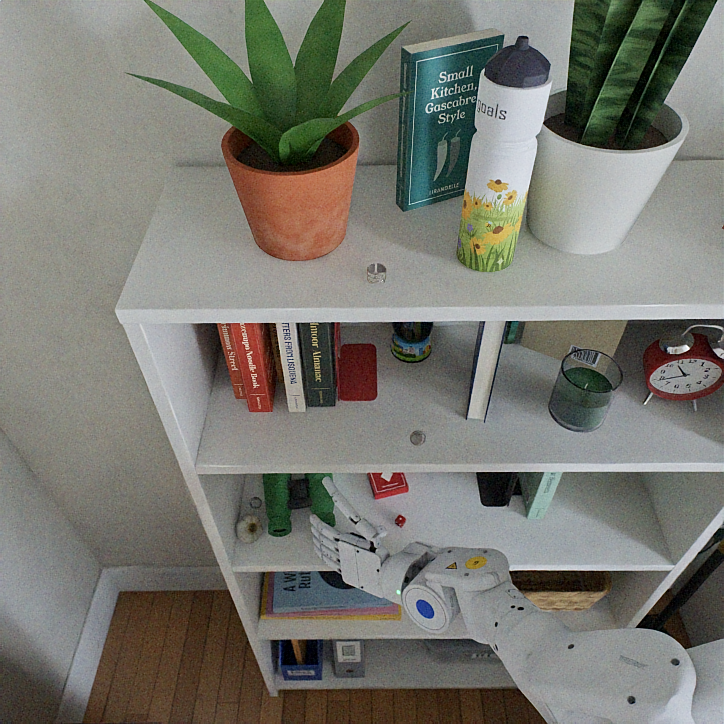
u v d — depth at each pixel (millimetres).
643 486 1165
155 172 836
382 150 813
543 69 522
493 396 917
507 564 811
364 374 947
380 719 1578
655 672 541
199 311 625
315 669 1505
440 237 704
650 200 751
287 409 903
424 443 859
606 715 545
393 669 1582
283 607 1277
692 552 1022
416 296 634
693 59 734
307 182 589
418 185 722
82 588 1599
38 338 1065
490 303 625
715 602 1578
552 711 597
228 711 1594
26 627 1342
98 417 1226
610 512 1128
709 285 641
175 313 626
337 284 648
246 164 633
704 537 984
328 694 1617
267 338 860
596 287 641
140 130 793
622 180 595
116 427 1250
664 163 596
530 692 620
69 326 1045
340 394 920
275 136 593
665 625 1733
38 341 1071
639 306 622
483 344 776
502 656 700
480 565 817
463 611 822
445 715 1583
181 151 814
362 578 958
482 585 788
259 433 874
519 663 666
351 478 1181
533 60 520
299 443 861
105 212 882
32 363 1111
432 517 1123
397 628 1311
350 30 707
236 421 889
